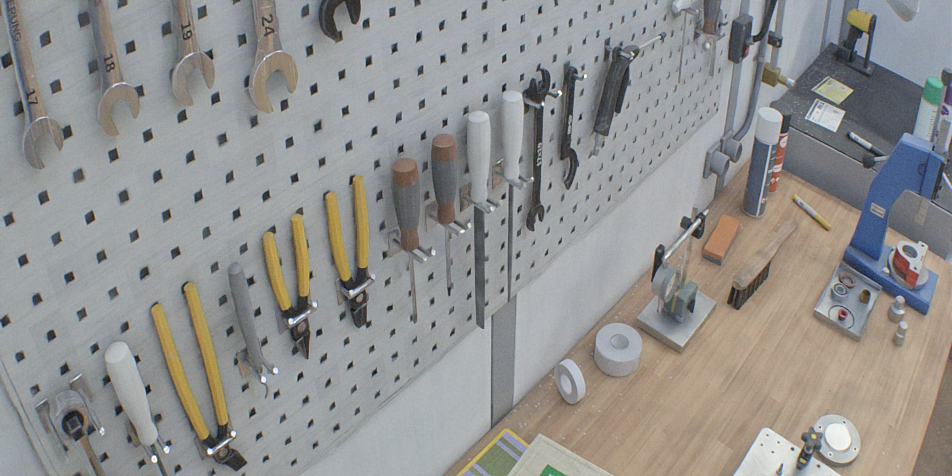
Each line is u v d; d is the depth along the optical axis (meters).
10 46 0.463
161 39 0.586
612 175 1.313
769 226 1.748
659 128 1.401
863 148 1.831
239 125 0.684
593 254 1.402
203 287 0.716
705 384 1.382
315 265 0.830
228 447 0.800
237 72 0.661
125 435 0.692
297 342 0.833
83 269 0.597
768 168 1.700
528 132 1.061
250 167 0.712
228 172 0.693
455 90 0.908
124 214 0.615
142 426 0.667
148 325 0.675
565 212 1.226
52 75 0.515
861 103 2.029
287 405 0.873
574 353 1.462
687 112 1.527
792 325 1.486
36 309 0.568
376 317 0.946
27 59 0.478
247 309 0.737
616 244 1.469
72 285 0.592
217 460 0.793
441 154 0.878
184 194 0.661
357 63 0.772
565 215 1.229
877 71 2.209
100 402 0.654
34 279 0.558
